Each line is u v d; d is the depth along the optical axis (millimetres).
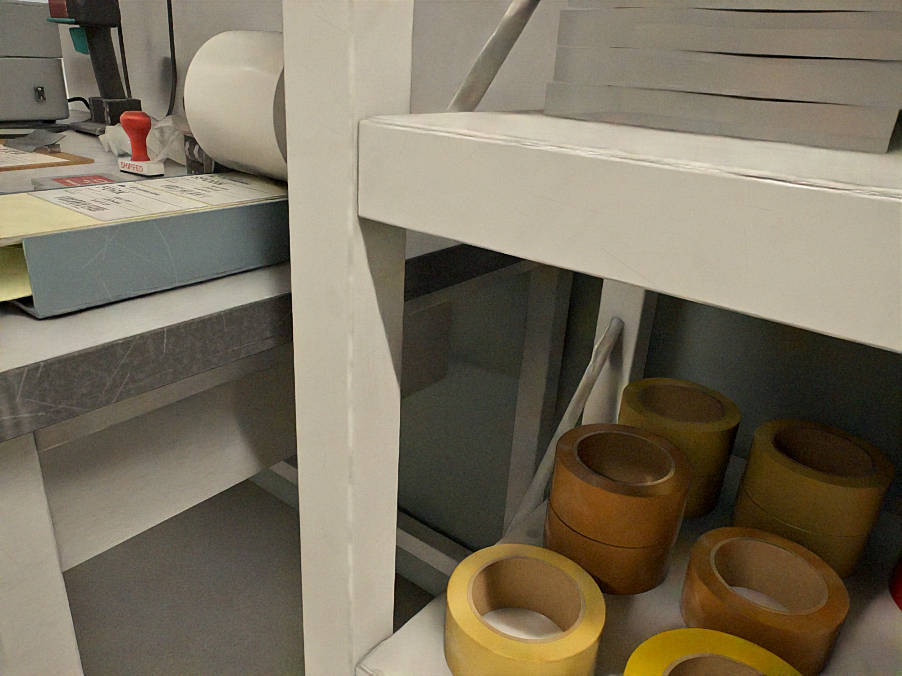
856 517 543
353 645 460
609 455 598
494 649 425
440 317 748
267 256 482
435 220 315
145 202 443
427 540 1118
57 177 665
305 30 327
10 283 385
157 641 1106
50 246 364
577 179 266
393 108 346
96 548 487
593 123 367
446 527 1163
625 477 602
